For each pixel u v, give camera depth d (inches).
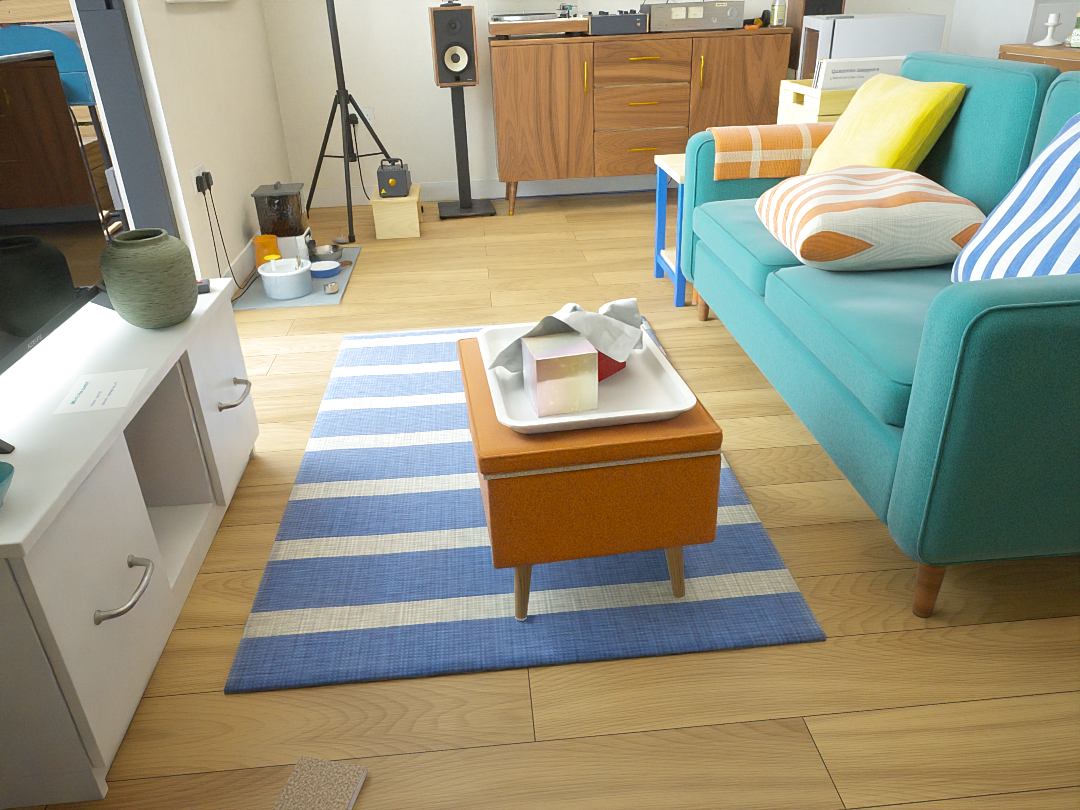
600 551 53.53
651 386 56.46
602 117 153.17
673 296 116.13
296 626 57.13
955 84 77.59
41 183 55.32
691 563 61.94
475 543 65.29
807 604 57.25
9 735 42.96
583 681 52.17
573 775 45.95
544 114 152.07
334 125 167.36
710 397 87.34
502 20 147.12
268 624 57.42
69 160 59.39
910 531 51.50
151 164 103.16
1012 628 54.99
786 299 68.92
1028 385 45.82
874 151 81.64
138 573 50.22
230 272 122.79
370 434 82.04
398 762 47.16
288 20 158.02
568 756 47.10
